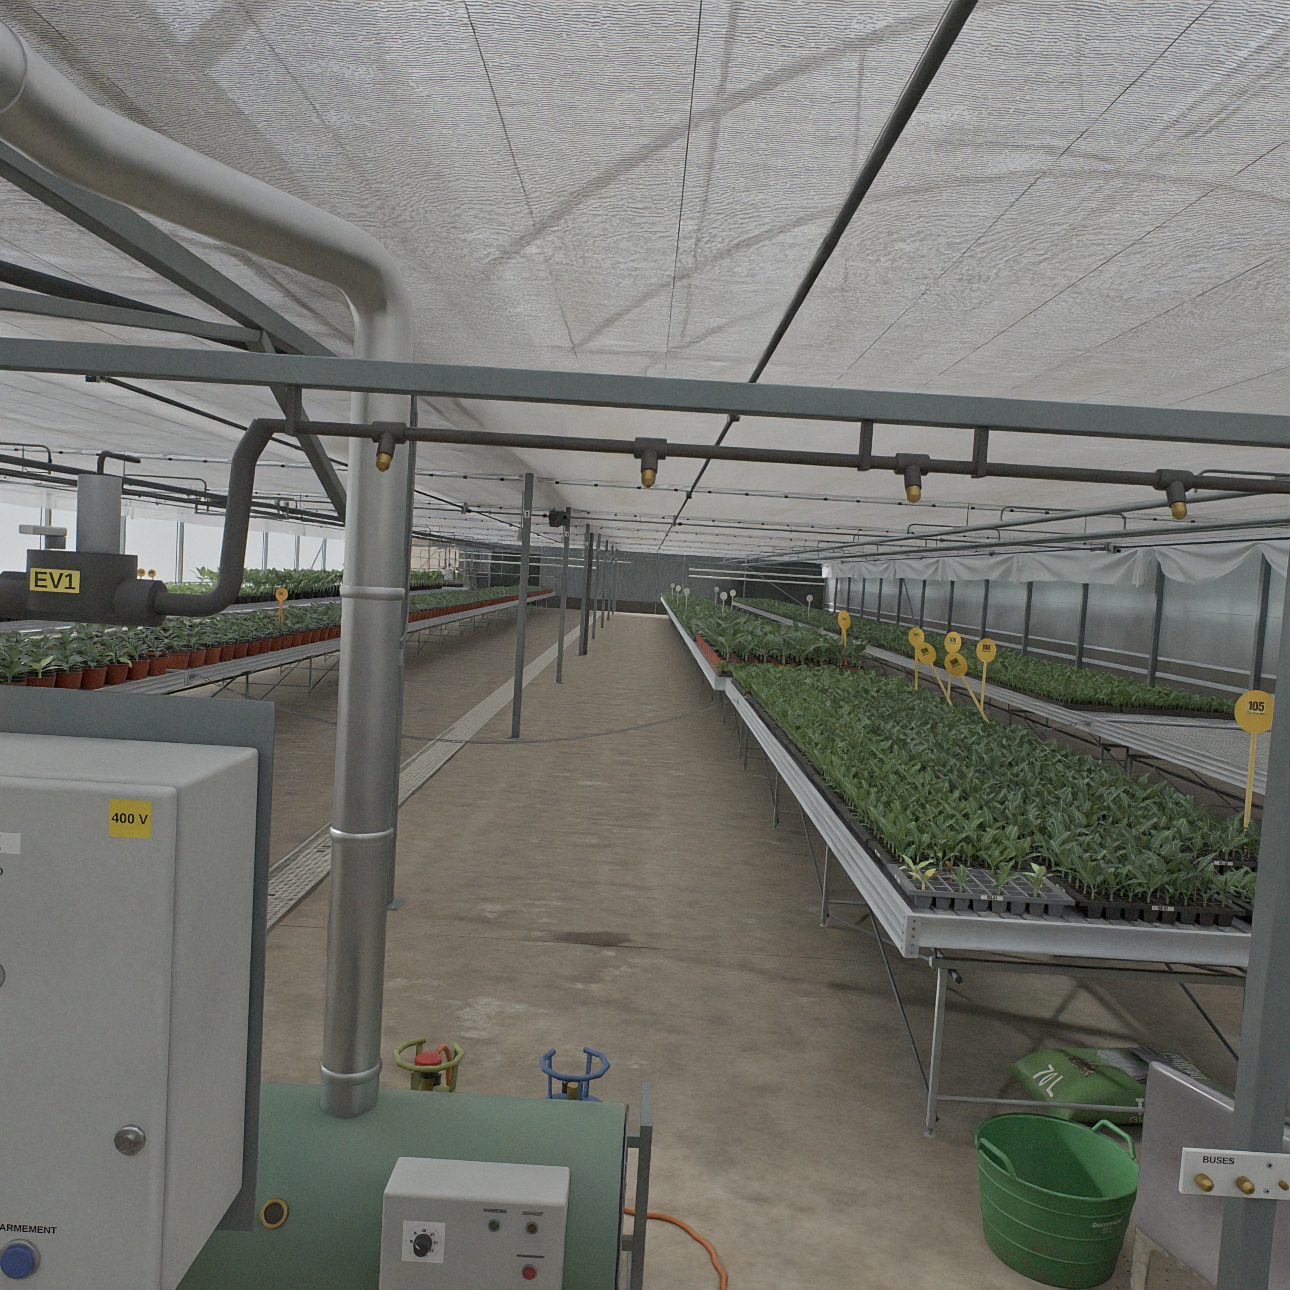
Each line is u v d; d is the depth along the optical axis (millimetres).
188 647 9597
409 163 2492
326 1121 2145
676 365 4751
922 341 3979
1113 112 2034
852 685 8923
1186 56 1809
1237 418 899
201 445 9851
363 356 2066
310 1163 2068
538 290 3599
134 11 1865
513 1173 2026
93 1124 760
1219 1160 930
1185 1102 2495
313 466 4047
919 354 4203
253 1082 933
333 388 913
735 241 2942
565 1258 2000
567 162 2442
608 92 2068
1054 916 3360
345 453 9772
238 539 896
